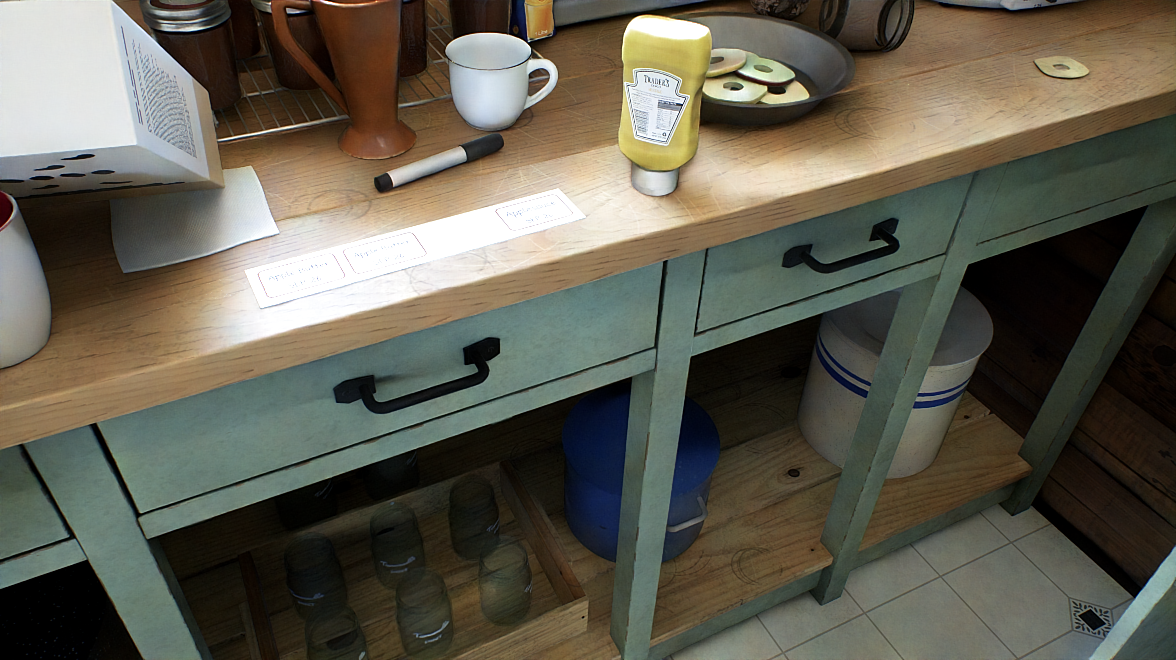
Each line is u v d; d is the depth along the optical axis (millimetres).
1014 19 1119
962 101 943
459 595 1339
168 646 824
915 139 878
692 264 835
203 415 687
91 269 688
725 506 1489
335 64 777
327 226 740
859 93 954
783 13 1073
